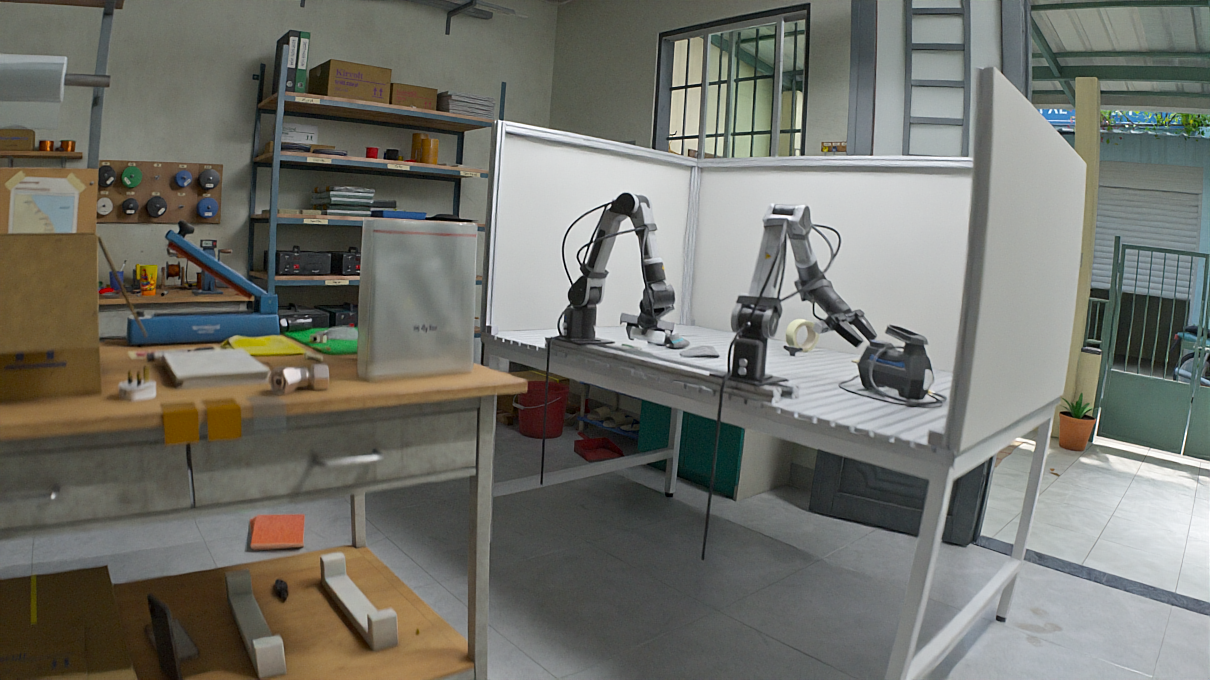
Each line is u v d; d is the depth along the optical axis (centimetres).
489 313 222.2
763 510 283.6
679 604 202.0
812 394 156.6
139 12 275.7
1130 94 412.9
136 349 120.8
